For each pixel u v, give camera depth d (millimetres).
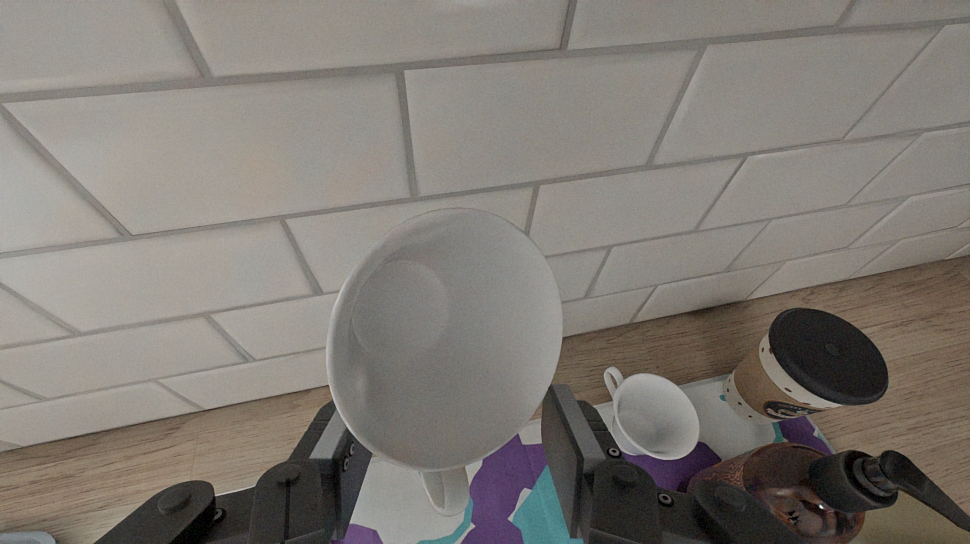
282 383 369
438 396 129
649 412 367
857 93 243
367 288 144
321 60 160
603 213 279
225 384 347
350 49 159
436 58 170
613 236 304
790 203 324
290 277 257
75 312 238
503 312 134
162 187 187
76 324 246
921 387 415
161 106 160
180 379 324
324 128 183
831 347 346
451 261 138
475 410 121
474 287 141
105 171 175
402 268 150
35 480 341
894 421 392
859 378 298
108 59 143
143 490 338
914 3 202
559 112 205
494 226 109
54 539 303
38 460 350
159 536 66
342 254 251
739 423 385
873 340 447
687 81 210
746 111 234
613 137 227
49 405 310
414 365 146
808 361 305
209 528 74
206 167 184
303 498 75
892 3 199
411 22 156
